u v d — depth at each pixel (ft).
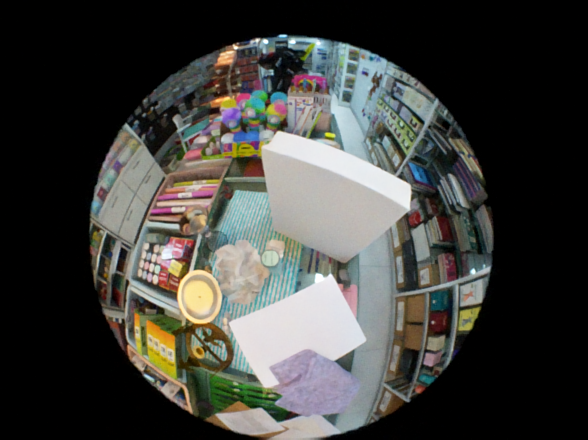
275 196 1.063
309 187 0.826
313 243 1.452
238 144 1.928
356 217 0.846
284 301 1.219
